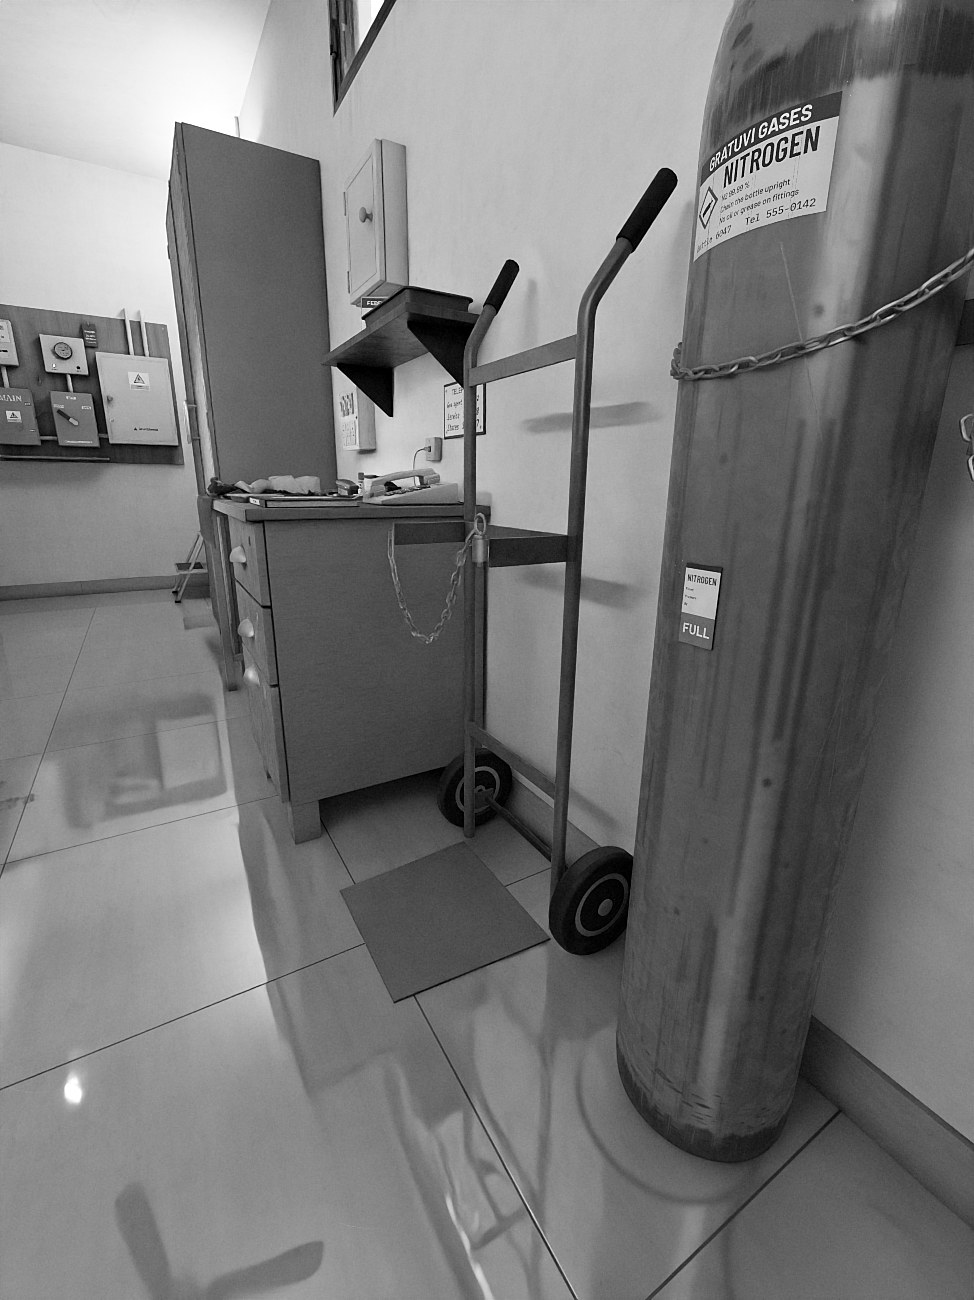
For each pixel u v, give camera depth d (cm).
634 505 95.2
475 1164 69.4
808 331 44.5
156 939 102.9
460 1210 64.9
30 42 255.3
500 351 123.0
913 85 39.1
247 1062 81.3
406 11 138.6
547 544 82.7
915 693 62.7
